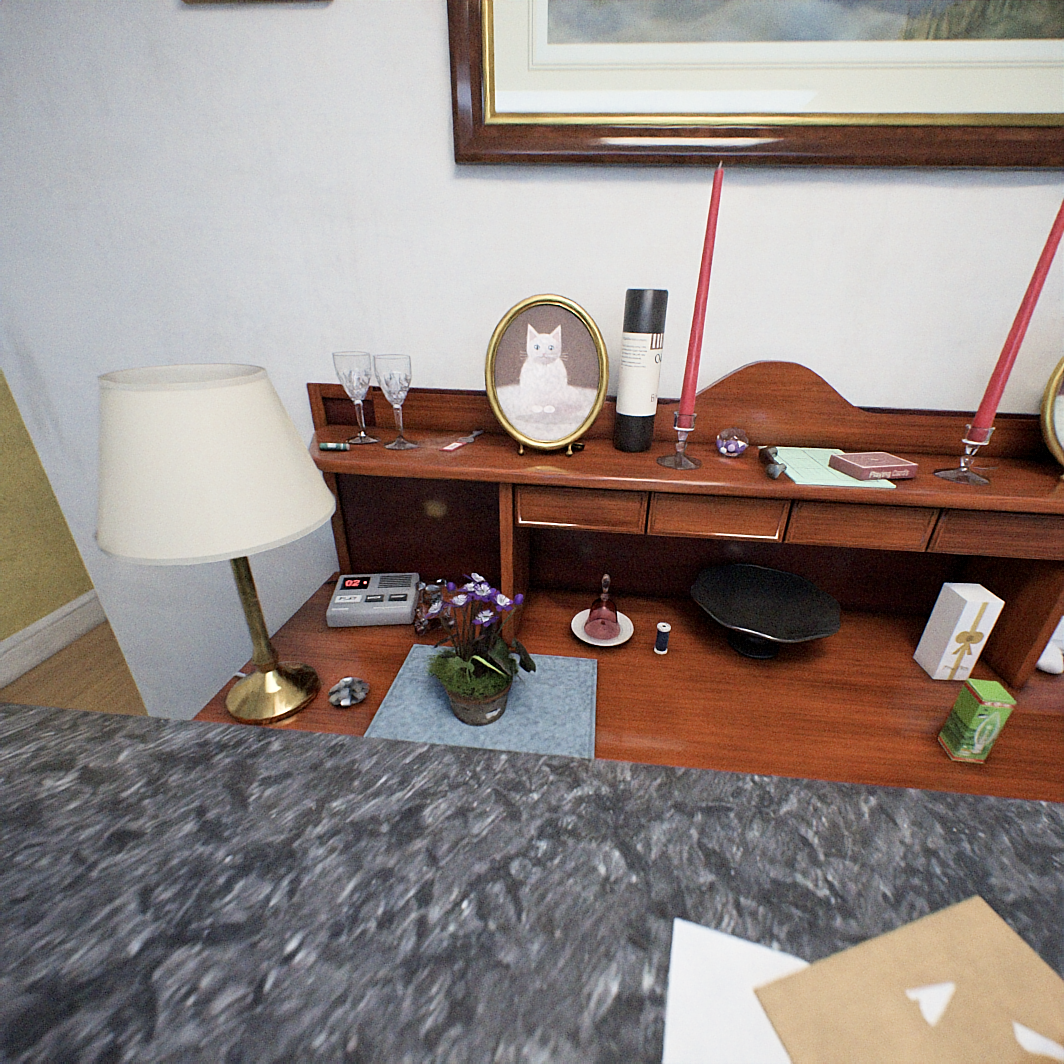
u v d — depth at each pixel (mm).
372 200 833
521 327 750
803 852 455
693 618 979
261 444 564
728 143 733
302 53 759
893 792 513
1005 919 410
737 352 879
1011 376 854
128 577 1219
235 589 1204
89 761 522
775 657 880
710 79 717
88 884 417
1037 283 636
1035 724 755
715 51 704
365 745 549
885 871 442
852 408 844
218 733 559
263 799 489
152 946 379
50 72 799
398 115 781
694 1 685
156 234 886
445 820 474
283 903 408
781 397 847
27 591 1908
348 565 1073
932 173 750
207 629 1266
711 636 929
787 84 712
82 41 779
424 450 811
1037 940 397
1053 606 759
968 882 435
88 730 558
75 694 1809
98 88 802
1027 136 701
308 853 444
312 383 913
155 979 362
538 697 774
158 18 758
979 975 372
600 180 792
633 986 365
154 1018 343
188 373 631
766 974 372
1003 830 479
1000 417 835
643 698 784
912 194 762
